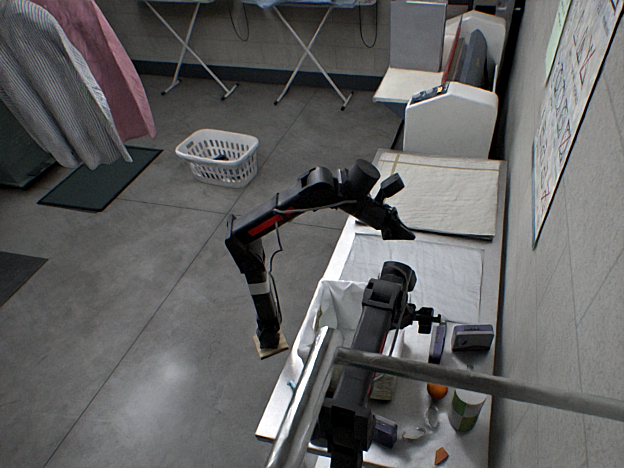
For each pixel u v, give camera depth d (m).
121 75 2.037
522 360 0.952
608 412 0.338
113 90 2.115
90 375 2.267
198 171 3.315
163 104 4.357
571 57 0.961
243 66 4.518
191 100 4.394
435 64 2.295
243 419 2.071
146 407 2.132
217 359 2.304
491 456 1.139
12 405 2.167
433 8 2.104
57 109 1.901
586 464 0.495
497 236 1.586
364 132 3.837
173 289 2.655
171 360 2.310
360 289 1.173
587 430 0.509
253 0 3.585
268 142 3.784
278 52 4.314
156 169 3.562
